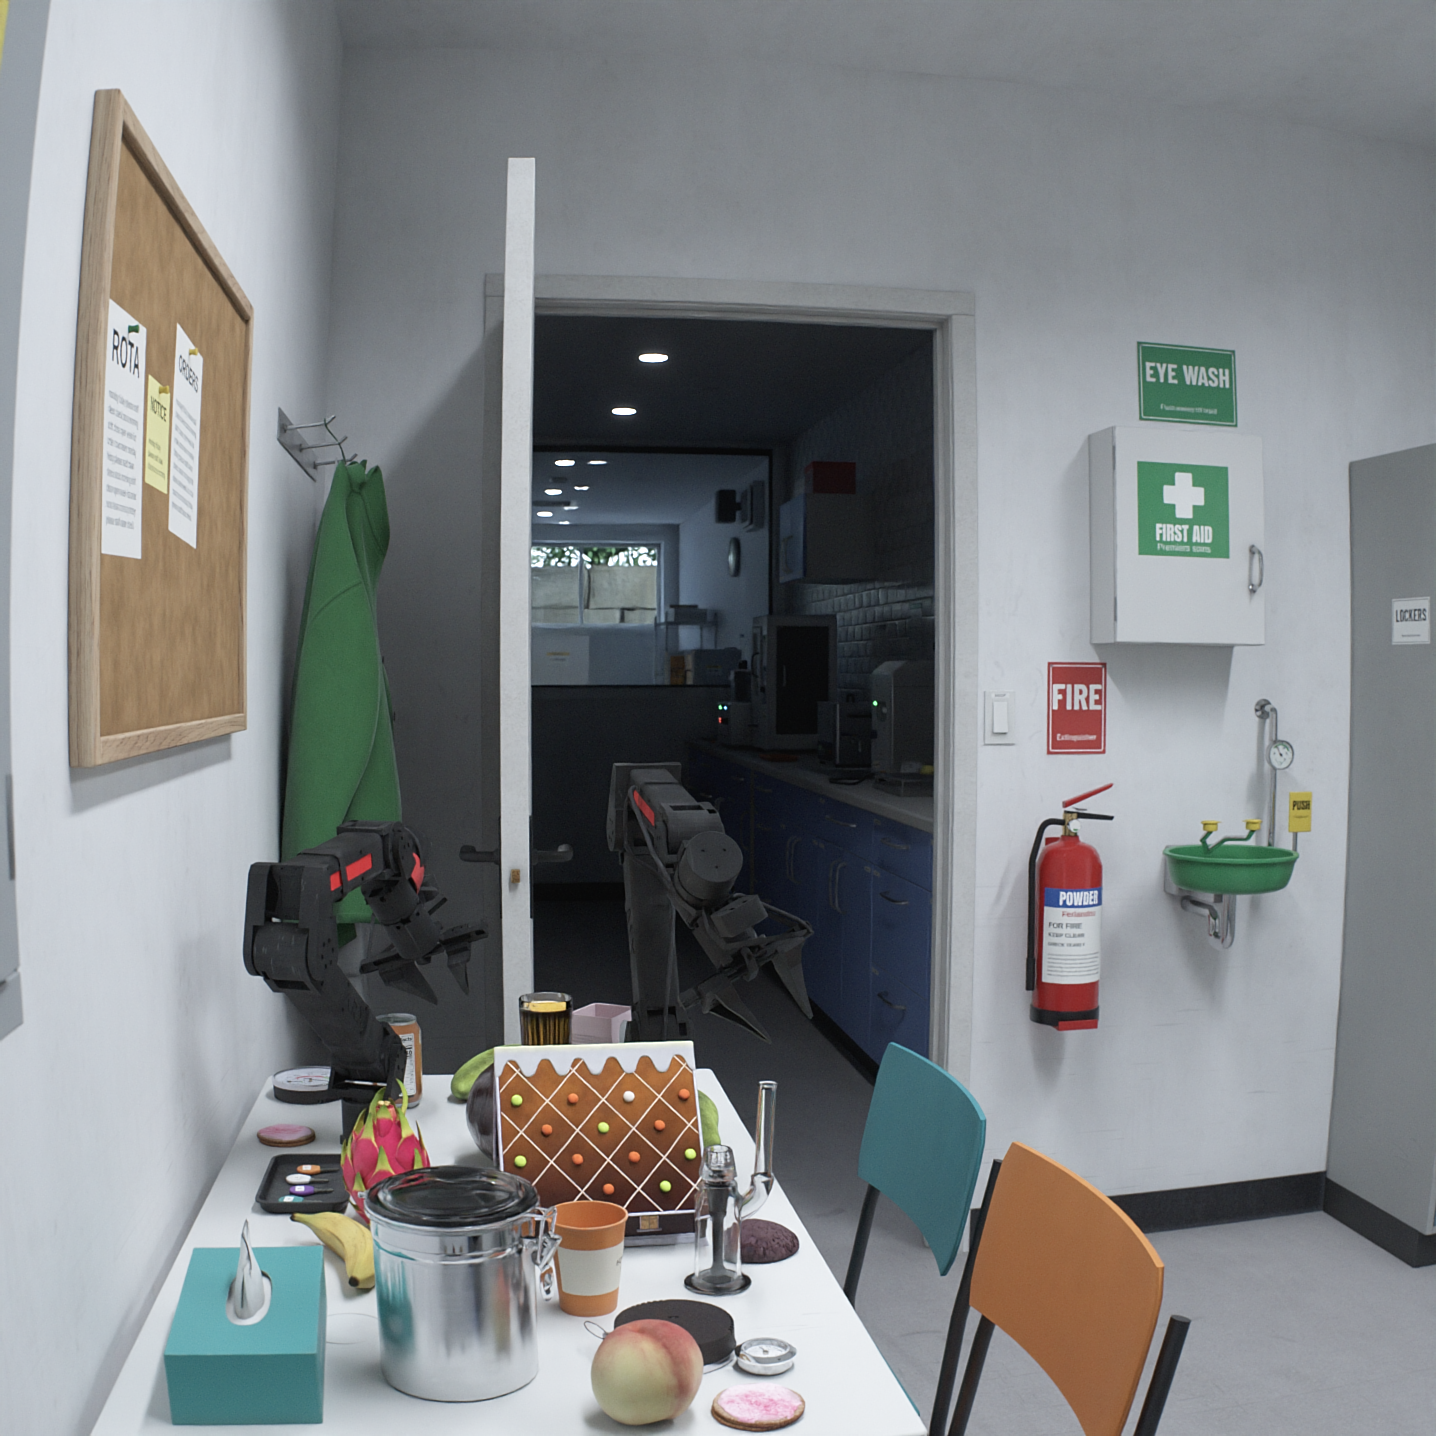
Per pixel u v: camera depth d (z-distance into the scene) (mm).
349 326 3034
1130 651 3317
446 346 3066
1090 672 3303
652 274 3121
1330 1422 2388
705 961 6919
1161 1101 3386
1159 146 3273
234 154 1787
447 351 3067
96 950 1208
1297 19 2731
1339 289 3357
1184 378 3304
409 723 3096
